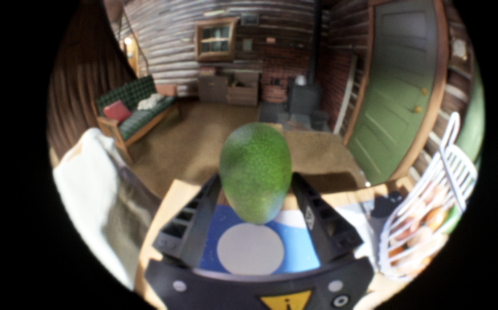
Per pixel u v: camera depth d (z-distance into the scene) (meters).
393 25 0.701
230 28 2.446
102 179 0.199
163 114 1.714
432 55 0.350
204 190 0.086
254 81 2.940
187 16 2.279
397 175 0.702
